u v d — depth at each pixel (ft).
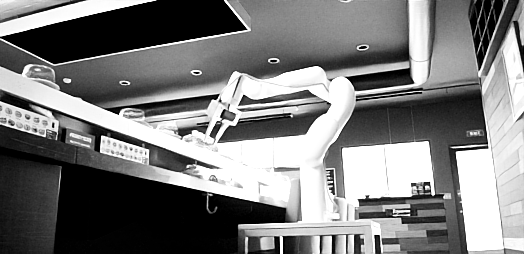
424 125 26.712
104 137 5.670
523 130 10.139
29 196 2.571
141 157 6.412
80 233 5.120
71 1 14.578
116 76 21.383
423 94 25.153
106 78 21.614
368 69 21.183
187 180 4.299
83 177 3.466
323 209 5.181
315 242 7.551
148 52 18.741
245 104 22.684
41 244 2.613
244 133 30.475
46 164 2.729
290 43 18.147
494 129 13.624
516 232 11.733
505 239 13.306
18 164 2.519
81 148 2.942
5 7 14.643
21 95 4.418
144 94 24.092
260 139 30.129
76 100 5.200
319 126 5.181
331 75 21.847
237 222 9.161
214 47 18.375
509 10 9.721
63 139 5.017
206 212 7.345
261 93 5.680
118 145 5.930
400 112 27.378
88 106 5.392
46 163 2.730
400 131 27.082
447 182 25.473
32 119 4.567
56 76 21.178
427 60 17.542
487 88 14.015
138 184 3.958
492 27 11.445
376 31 17.274
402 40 18.124
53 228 2.722
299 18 16.106
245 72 21.193
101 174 3.327
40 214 2.635
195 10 13.565
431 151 26.337
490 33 11.784
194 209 7.388
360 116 28.129
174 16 13.902
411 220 20.659
